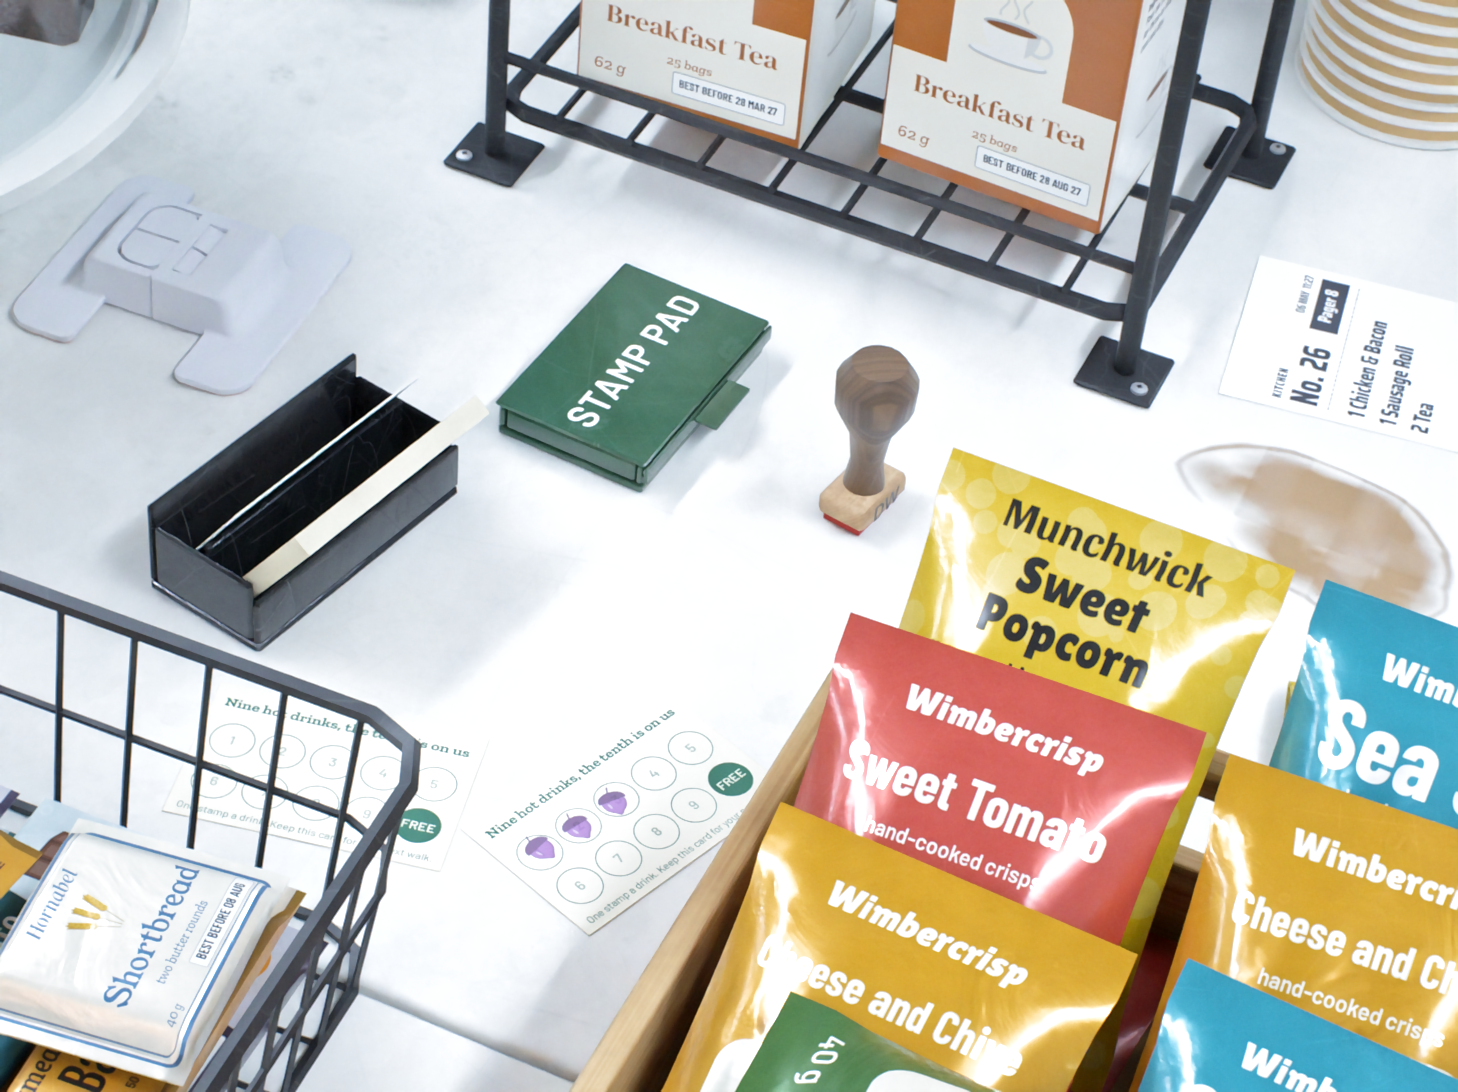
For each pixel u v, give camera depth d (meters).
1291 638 1.122
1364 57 1.302
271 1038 0.907
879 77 1.323
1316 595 1.137
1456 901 0.874
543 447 1.157
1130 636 0.925
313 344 1.189
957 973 0.858
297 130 1.274
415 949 1.004
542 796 1.049
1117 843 0.891
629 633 1.101
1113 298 1.239
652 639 1.100
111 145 1.259
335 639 1.090
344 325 1.198
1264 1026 0.854
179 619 1.091
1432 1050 0.857
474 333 1.200
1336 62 1.315
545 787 1.051
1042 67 1.181
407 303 1.208
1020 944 0.868
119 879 0.942
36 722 1.056
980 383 1.200
